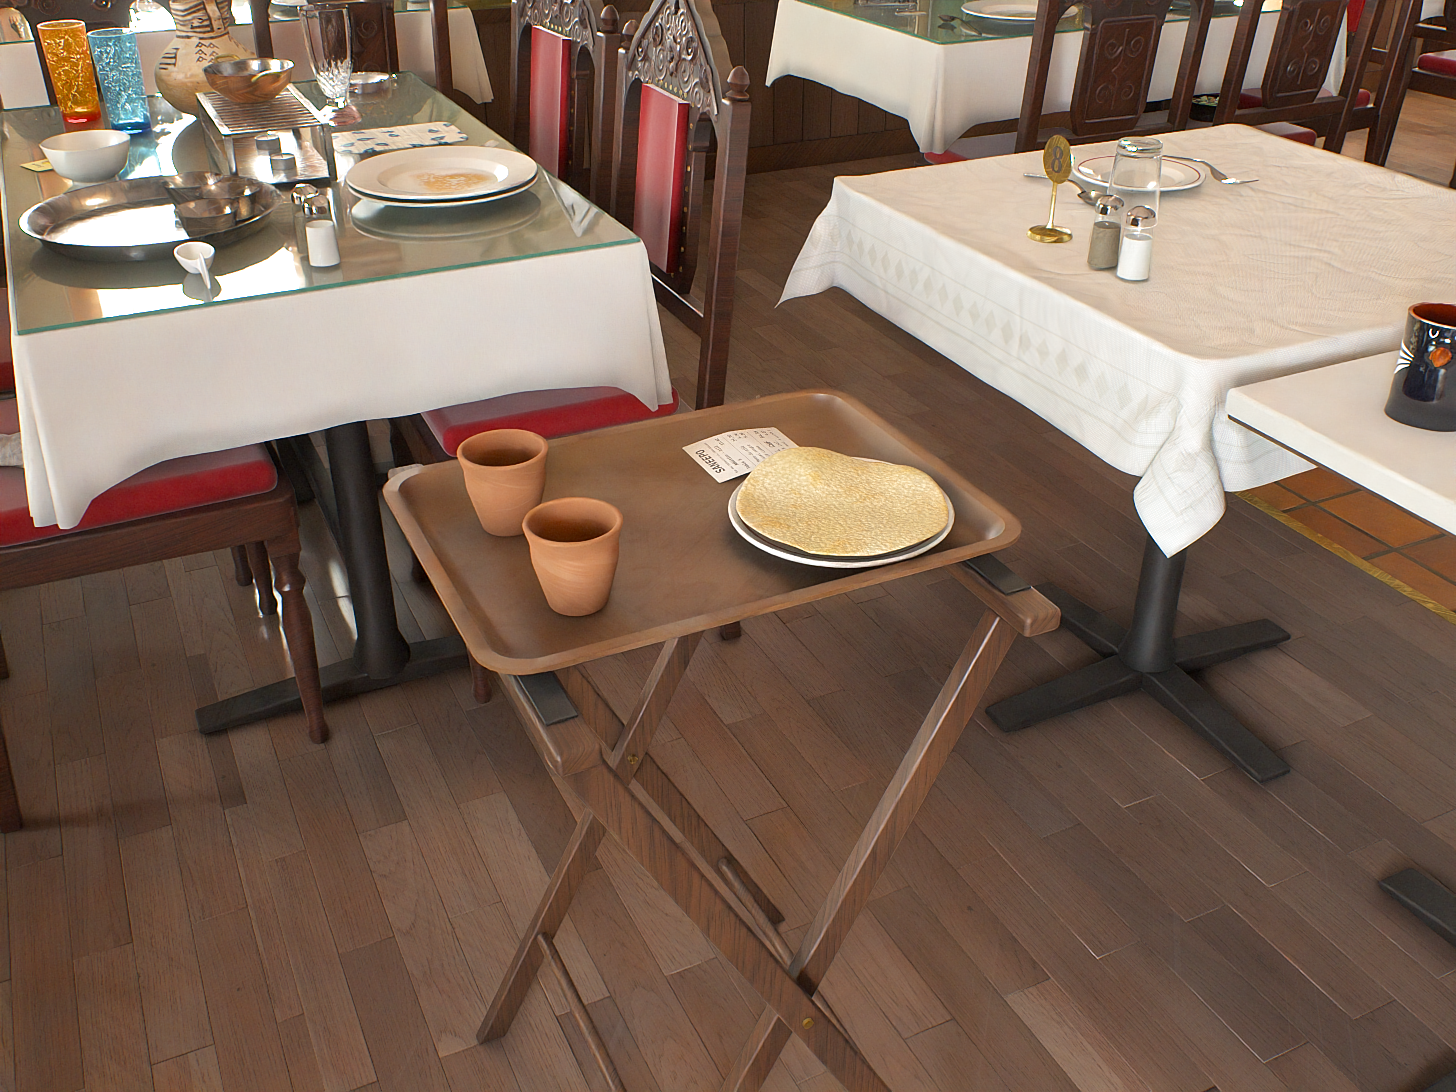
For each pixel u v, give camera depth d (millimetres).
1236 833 1914
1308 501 2755
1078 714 2149
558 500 1058
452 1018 1639
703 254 4082
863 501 1167
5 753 1864
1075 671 2191
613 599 1069
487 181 1978
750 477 1193
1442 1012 1642
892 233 1895
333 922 1773
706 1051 1597
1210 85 3338
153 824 1934
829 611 2405
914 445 1257
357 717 2146
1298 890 1818
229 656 2290
